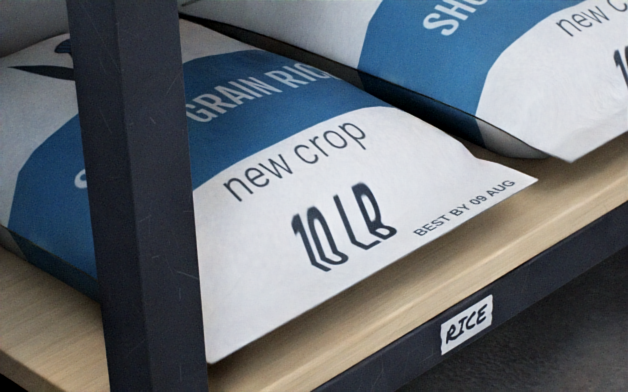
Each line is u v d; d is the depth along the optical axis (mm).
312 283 889
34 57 1039
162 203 756
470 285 954
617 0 1102
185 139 753
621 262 1218
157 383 791
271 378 863
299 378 871
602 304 1171
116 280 777
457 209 952
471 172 985
